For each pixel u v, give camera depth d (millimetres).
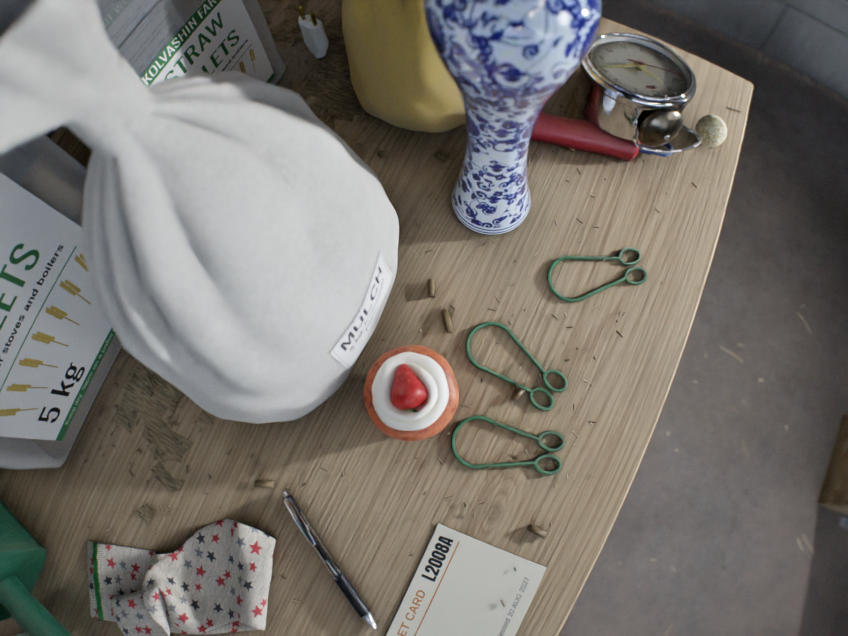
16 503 427
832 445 1184
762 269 1340
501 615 379
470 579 389
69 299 365
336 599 392
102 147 181
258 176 235
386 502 413
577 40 228
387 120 482
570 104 508
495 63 236
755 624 1073
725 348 1287
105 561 404
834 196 1389
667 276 450
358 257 327
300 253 274
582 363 434
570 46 229
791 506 1152
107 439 441
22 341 330
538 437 417
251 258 242
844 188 1395
